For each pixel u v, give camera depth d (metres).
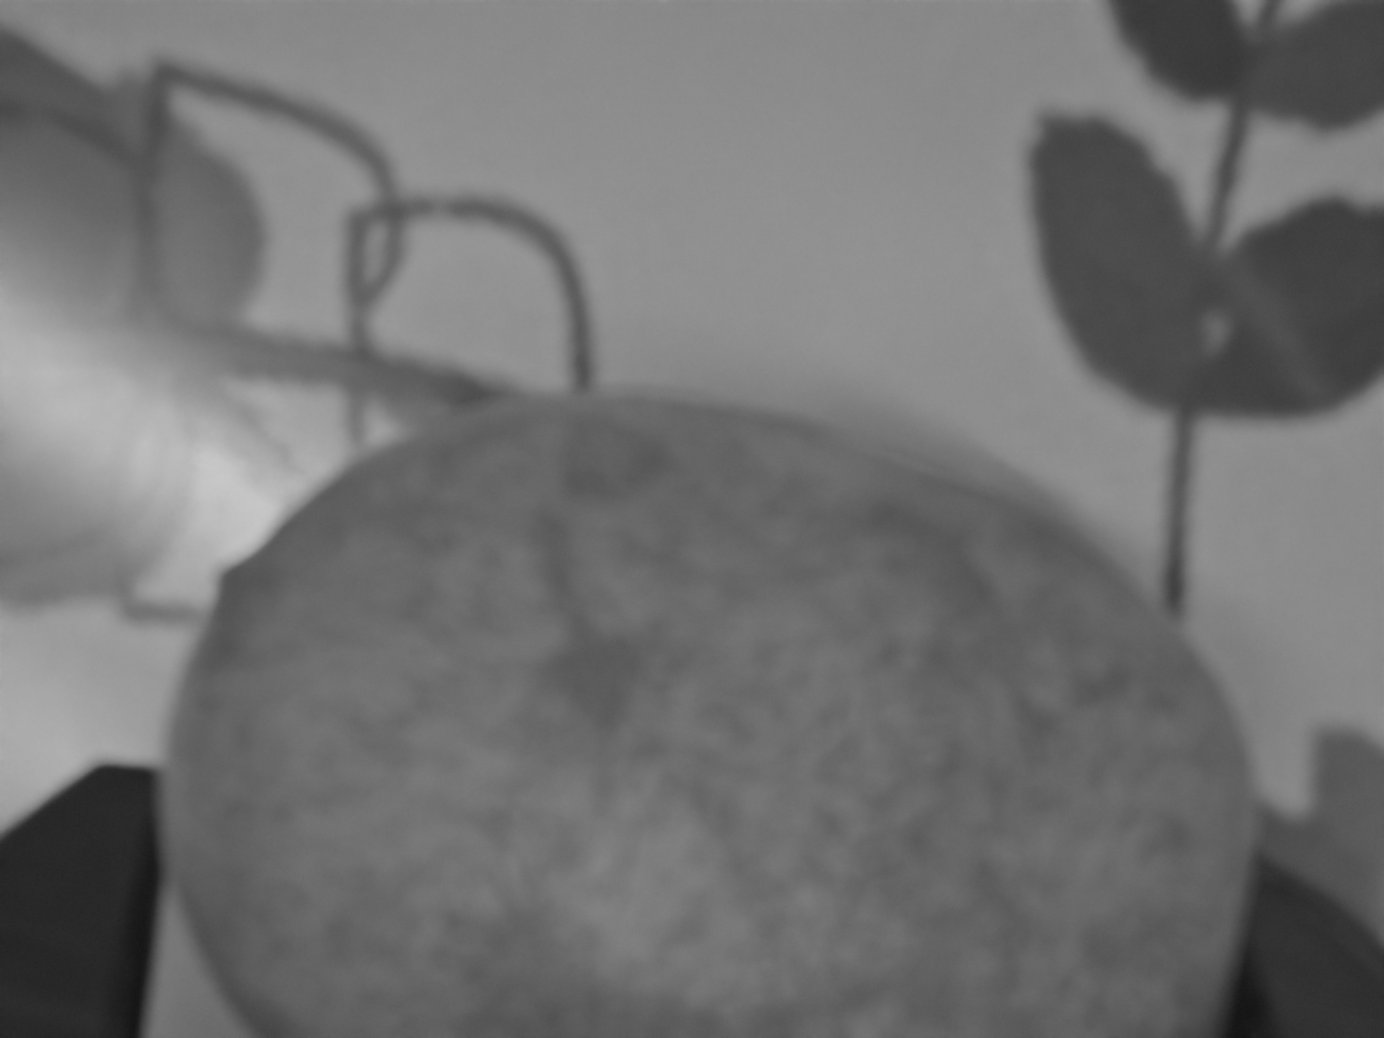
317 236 0.168
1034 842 0.126
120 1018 0.137
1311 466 0.169
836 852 0.123
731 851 0.123
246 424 0.169
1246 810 0.138
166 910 0.171
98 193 0.168
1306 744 0.171
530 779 0.124
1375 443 0.169
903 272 0.168
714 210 0.168
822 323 0.168
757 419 0.138
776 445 0.135
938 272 0.168
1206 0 0.167
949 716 0.127
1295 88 0.167
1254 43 0.167
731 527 0.129
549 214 0.168
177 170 0.167
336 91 0.167
